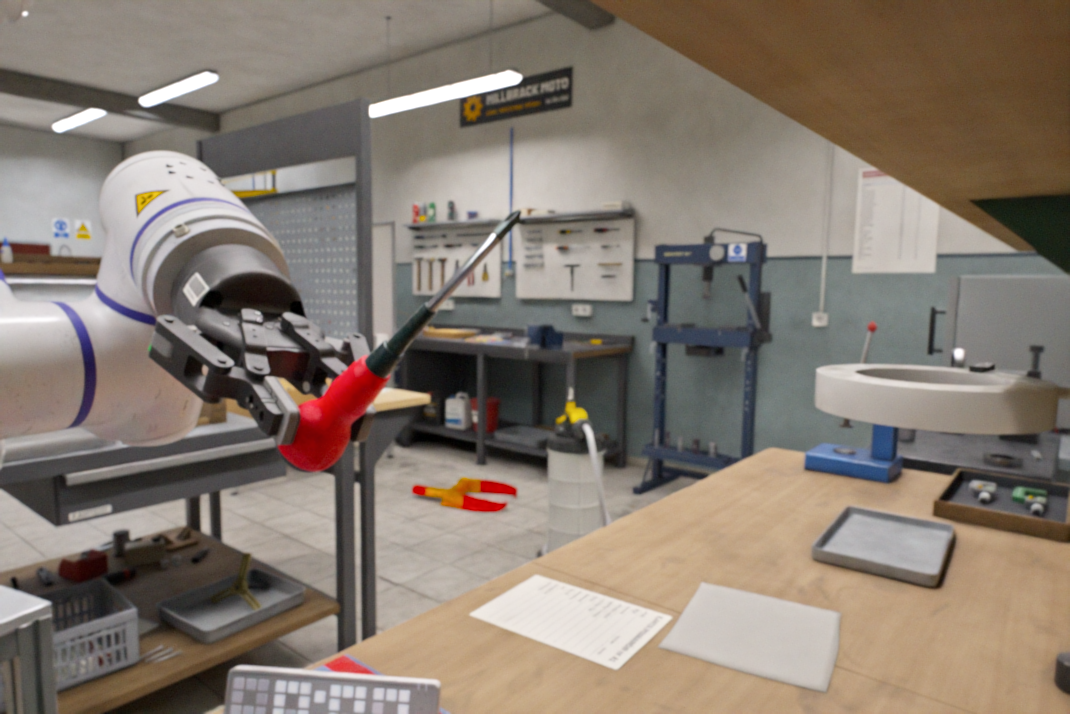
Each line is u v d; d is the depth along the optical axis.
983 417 0.475
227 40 5.923
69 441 1.638
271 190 7.552
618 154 4.947
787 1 0.207
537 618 0.853
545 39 5.281
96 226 10.205
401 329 0.357
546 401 5.537
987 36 0.233
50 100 7.221
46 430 0.508
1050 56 0.252
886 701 0.692
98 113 8.212
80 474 1.640
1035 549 1.109
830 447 1.636
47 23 5.589
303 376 0.444
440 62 6.014
